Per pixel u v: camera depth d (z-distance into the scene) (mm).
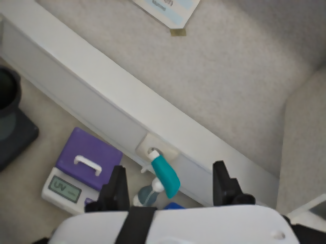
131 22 603
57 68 597
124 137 657
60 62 584
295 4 491
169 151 622
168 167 542
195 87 651
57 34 618
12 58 627
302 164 414
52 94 651
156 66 649
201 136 681
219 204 167
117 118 628
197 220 111
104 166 571
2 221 446
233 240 99
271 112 633
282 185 428
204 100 665
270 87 599
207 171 643
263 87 604
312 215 423
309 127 456
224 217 113
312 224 411
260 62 574
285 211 381
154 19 584
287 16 508
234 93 632
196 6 541
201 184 676
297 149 451
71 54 609
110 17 609
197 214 115
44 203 517
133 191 649
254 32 543
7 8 573
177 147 626
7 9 571
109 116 632
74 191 522
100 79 616
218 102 657
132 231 100
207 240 99
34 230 474
